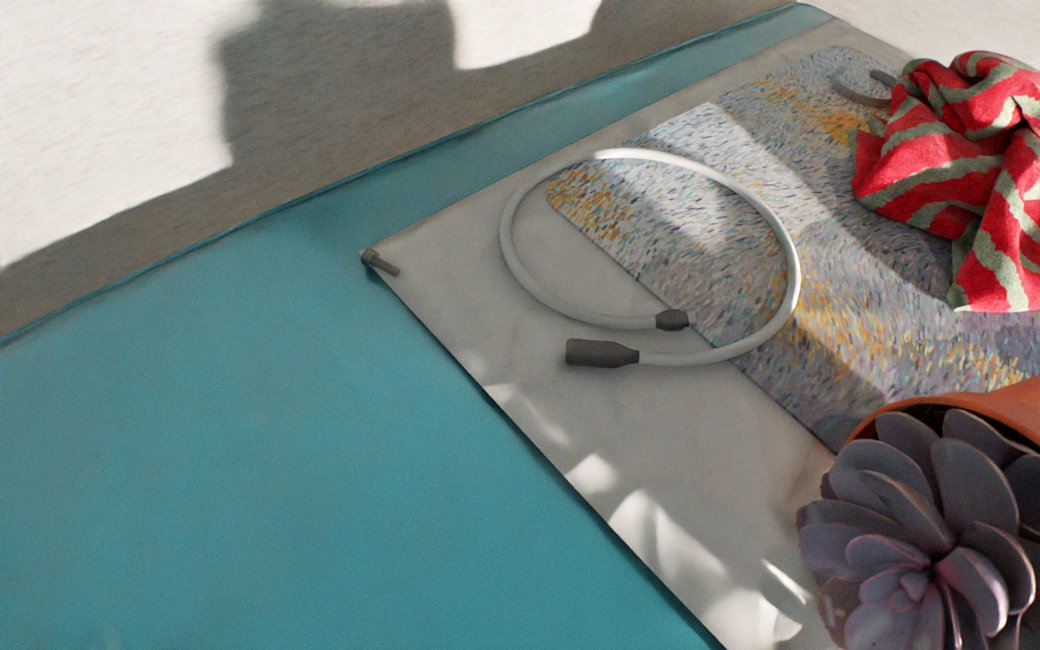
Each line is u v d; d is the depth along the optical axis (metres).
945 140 0.380
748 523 0.268
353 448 0.281
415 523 0.262
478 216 0.379
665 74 0.509
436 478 0.276
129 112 0.347
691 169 0.416
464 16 0.467
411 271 0.347
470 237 0.367
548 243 0.369
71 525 0.244
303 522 0.259
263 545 0.251
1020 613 0.158
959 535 0.197
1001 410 0.185
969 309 0.346
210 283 0.336
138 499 0.256
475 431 0.292
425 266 0.350
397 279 0.342
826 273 0.366
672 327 0.324
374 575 0.247
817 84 0.508
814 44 0.562
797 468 0.286
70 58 0.304
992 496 0.180
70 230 0.366
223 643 0.225
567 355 0.306
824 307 0.348
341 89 0.438
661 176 0.412
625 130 0.447
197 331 0.315
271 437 0.281
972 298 0.342
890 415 0.215
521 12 0.501
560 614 0.244
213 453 0.274
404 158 0.425
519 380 0.306
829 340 0.333
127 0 0.306
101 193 0.366
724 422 0.300
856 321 0.343
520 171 0.409
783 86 0.500
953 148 0.379
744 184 0.413
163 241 0.419
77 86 0.316
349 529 0.259
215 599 0.235
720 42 0.555
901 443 0.221
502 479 0.278
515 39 0.516
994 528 0.160
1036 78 0.418
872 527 0.225
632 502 0.271
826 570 0.229
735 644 0.236
